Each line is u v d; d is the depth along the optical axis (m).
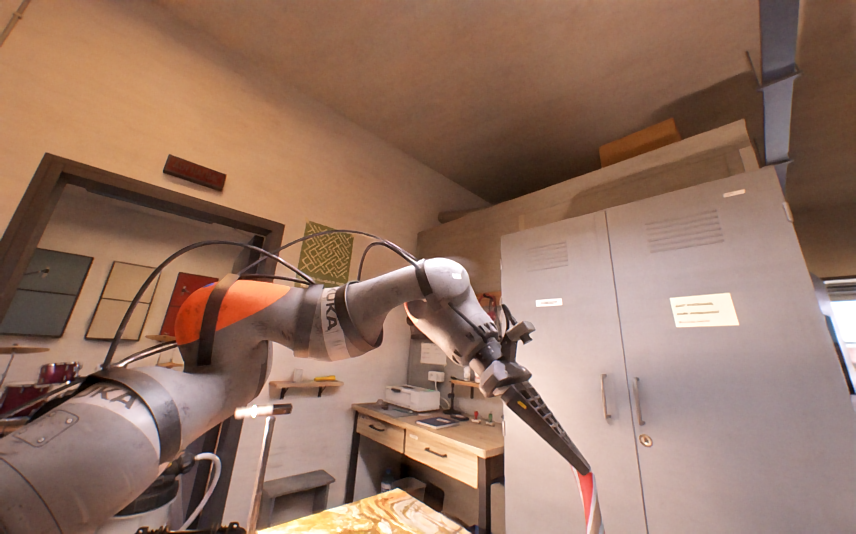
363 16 1.894
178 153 1.839
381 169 2.925
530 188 3.717
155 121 1.790
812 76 2.086
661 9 1.751
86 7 1.673
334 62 2.218
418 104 2.549
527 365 1.368
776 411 0.823
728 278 0.956
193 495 1.777
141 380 0.365
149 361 5.003
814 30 1.807
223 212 1.934
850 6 1.678
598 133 2.741
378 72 2.275
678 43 1.930
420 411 2.068
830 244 3.634
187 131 1.891
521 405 0.428
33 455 0.277
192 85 1.956
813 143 2.691
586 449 1.123
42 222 1.461
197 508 1.600
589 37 1.929
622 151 2.017
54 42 1.563
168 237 5.462
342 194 2.575
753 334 0.888
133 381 0.358
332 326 0.505
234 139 2.070
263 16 1.933
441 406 2.300
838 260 3.562
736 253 0.956
